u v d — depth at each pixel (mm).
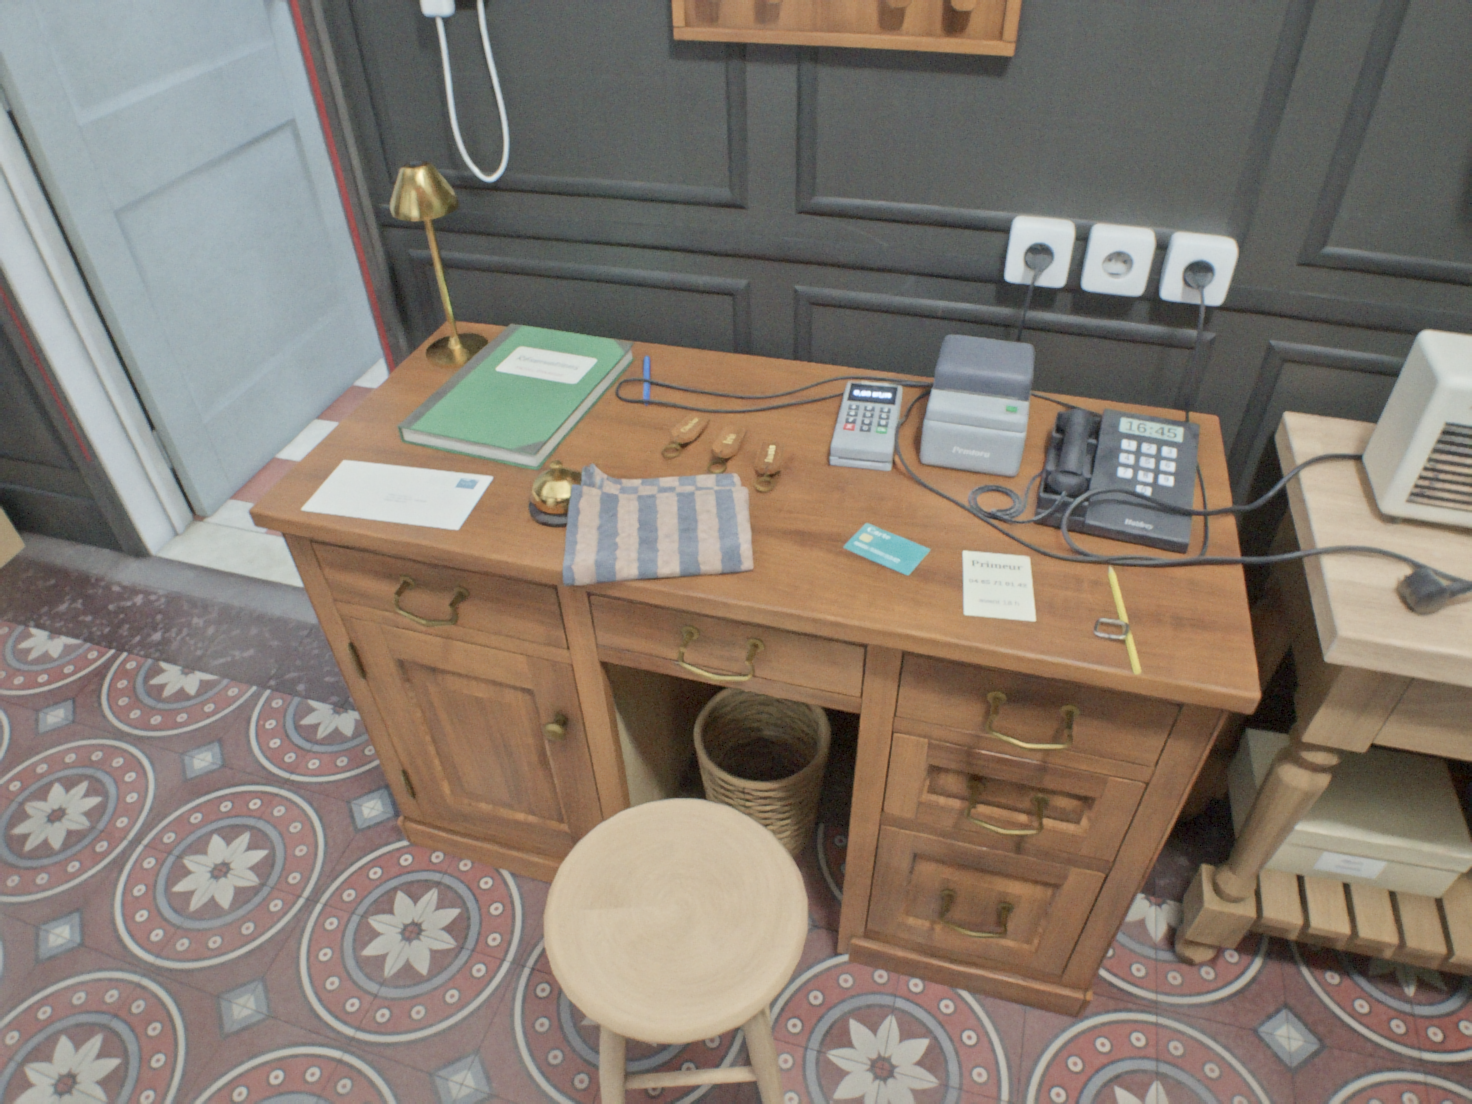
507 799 1551
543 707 1350
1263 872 1420
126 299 2123
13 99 1798
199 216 2284
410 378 1457
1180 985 1494
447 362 1472
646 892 1155
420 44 1338
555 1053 1451
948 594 1064
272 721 1966
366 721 1522
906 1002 1495
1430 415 999
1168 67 1094
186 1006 1512
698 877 1168
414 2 1300
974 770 1171
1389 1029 1420
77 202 1957
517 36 1293
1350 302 1193
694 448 1291
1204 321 1272
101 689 2044
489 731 1434
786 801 1536
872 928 1479
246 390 2540
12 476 2353
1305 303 1210
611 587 1110
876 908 1438
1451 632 966
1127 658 983
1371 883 1388
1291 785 1190
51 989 1533
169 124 2143
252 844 1744
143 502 2326
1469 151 1050
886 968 1524
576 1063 1439
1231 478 1400
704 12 1190
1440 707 1039
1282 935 1417
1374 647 969
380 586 1281
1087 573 1082
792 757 1733
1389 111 1051
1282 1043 1416
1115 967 1522
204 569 2338
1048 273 1259
